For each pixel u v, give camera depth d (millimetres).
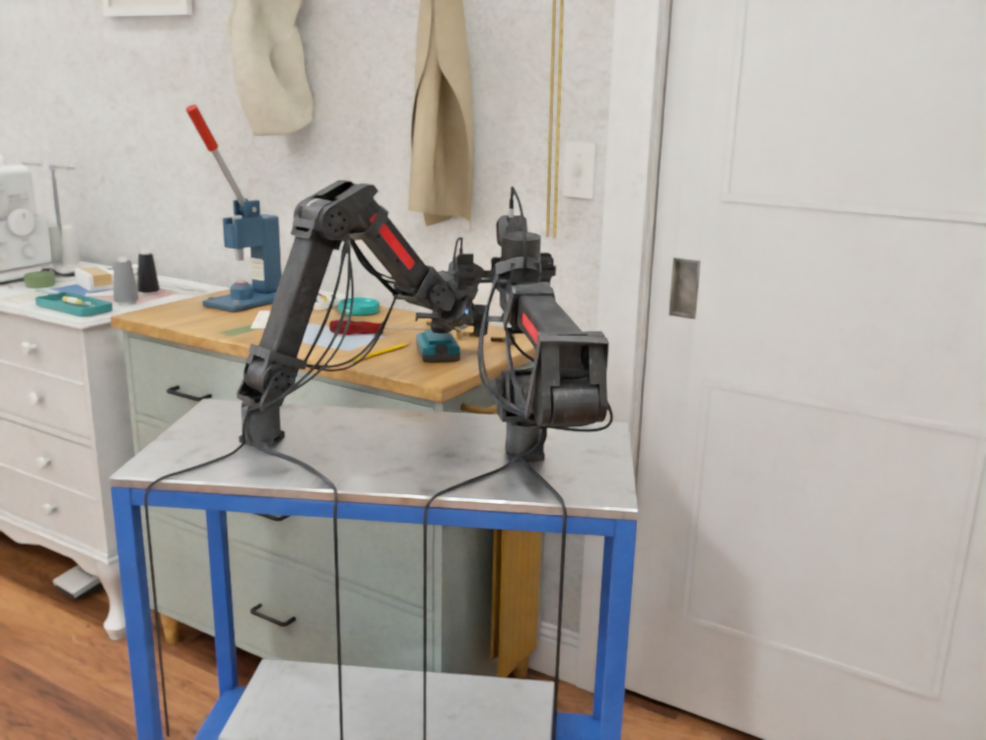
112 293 2416
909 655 1853
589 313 2010
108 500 2295
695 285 1913
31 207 2509
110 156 2689
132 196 2682
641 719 2144
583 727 1777
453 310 1715
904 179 1649
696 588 2065
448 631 1875
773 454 1898
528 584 1999
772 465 1904
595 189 1933
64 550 2428
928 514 1768
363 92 2176
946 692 1832
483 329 1412
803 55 1685
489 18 1963
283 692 1696
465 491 1357
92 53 2623
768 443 1897
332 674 1750
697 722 2138
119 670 2275
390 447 1510
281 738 1579
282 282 1503
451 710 1658
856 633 1899
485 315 1423
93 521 2322
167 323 2066
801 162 1732
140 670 1474
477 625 1977
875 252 1703
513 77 1967
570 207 1972
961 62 1561
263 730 1597
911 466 1762
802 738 2020
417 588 1856
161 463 1429
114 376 2247
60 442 2313
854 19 1628
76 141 2751
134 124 2604
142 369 2138
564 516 1299
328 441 1529
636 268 1908
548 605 2260
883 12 1603
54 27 2679
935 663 1830
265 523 2046
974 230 1611
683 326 1931
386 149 2181
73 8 2618
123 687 2213
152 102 2546
